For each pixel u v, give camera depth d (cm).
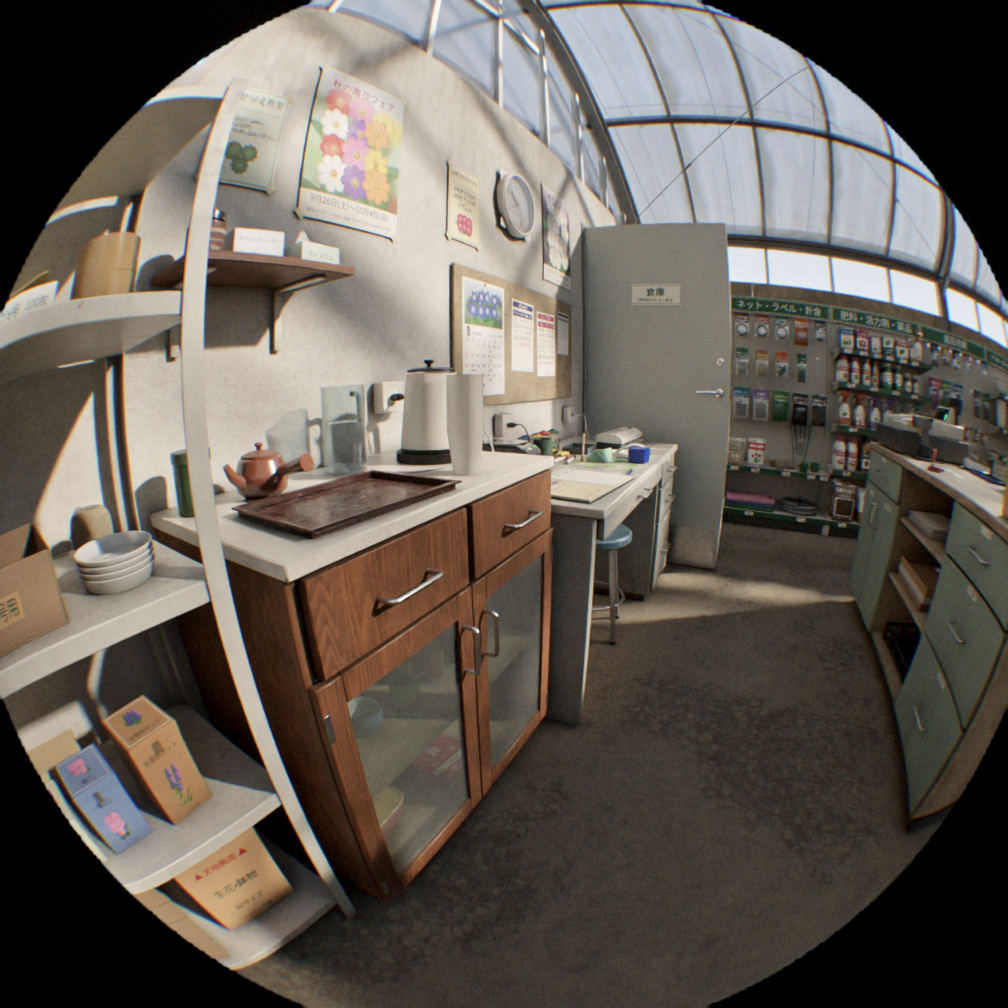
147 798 47.6
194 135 39.0
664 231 229.0
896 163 156.6
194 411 44.3
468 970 59.3
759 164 249.1
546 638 131.0
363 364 119.8
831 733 119.8
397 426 135.8
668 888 78.8
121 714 46.8
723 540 311.2
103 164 29.2
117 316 33.2
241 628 62.3
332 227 100.2
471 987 54.2
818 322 296.1
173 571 50.0
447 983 54.9
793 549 288.4
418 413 109.2
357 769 64.3
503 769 116.0
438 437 110.3
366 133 99.1
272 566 52.8
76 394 54.1
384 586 67.7
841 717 126.1
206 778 56.9
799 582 237.6
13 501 43.1
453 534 82.8
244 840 57.5
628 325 254.8
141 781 44.1
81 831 24.5
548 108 201.5
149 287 62.9
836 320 298.0
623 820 102.8
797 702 139.9
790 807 94.9
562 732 140.0
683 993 43.7
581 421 277.9
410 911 75.2
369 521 67.9
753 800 101.4
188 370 42.6
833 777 100.6
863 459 294.4
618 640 194.2
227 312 80.8
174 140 37.4
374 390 123.7
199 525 46.7
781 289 323.0
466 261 154.1
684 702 150.2
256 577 56.2
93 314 30.3
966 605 74.9
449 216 140.0
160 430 72.2
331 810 66.5
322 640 57.2
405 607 72.7
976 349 225.1
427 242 133.9
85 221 42.6
